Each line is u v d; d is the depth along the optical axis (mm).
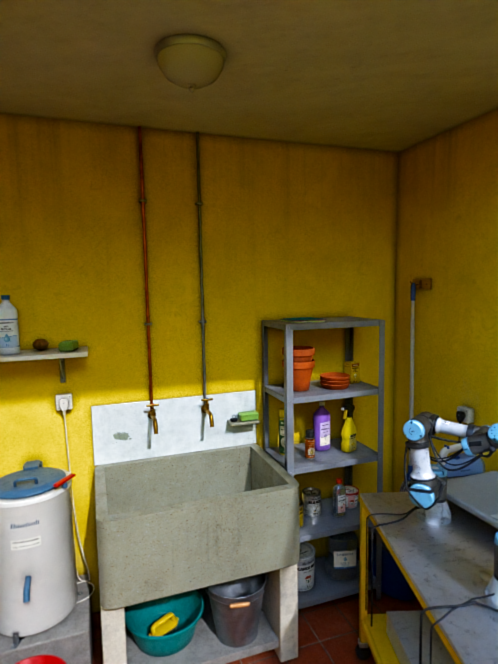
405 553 1583
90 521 2279
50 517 1869
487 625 1251
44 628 1886
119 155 2153
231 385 2456
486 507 1730
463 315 2256
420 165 2488
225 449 2436
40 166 2048
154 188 2221
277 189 2432
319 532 2336
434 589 1397
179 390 2363
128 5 1239
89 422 2229
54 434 2181
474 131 2139
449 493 1849
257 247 2427
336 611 2419
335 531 2366
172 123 2122
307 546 2526
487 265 2107
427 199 2450
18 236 2047
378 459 2408
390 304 2744
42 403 2150
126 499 2281
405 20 1333
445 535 1692
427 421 1715
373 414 2783
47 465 2185
